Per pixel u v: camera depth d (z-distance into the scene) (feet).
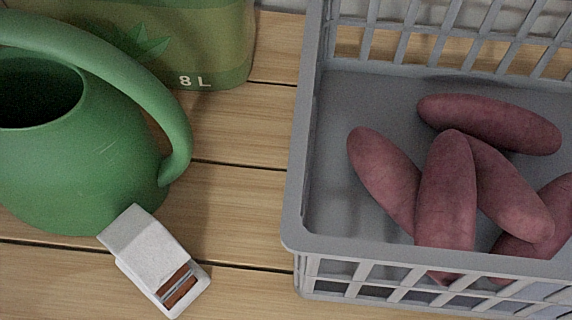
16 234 1.845
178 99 2.112
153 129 2.048
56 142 1.423
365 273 1.420
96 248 1.836
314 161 1.967
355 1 2.332
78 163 1.473
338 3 1.857
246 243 1.856
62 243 1.837
